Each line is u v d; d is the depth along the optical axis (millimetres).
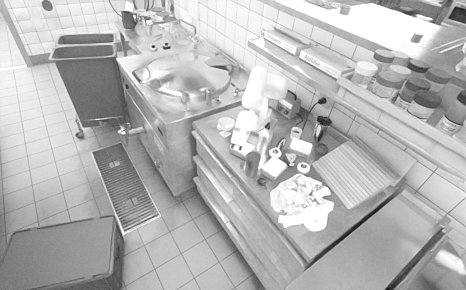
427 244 1258
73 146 2620
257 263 1561
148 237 1986
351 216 1222
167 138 1698
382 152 1401
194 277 1802
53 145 2608
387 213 1246
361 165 1318
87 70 2288
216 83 1956
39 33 3533
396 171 1357
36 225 1983
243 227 1587
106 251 1574
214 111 1786
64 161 2468
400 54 1100
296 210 1167
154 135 1961
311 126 1715
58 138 2686
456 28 4079
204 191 1918
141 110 2053
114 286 1625
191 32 2828
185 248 1947
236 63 2156
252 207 1322
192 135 1809
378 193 1339
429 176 1276
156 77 1939
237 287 1777
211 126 1629
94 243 1604
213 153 1562
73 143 2651
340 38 1425
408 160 1312
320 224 1141
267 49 1439
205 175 1749
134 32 2767
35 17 3358
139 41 2607
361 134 1477
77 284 1454
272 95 1477
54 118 2912
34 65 3709
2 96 3130
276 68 1915
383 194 1337
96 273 1479
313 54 1316
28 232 1620
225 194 1631
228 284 1786
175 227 2065
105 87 2443
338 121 1613
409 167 1311
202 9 2492
